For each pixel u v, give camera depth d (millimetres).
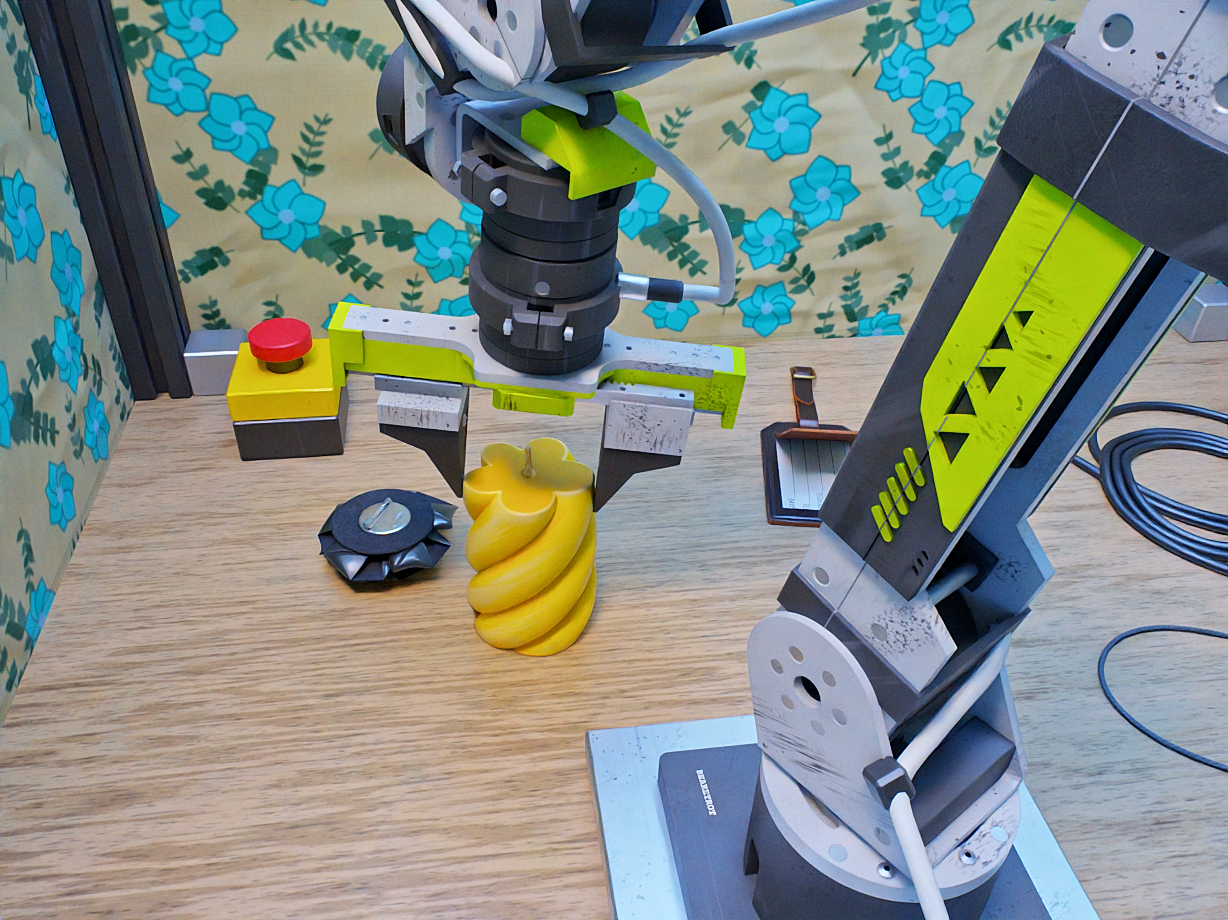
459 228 746
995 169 226
